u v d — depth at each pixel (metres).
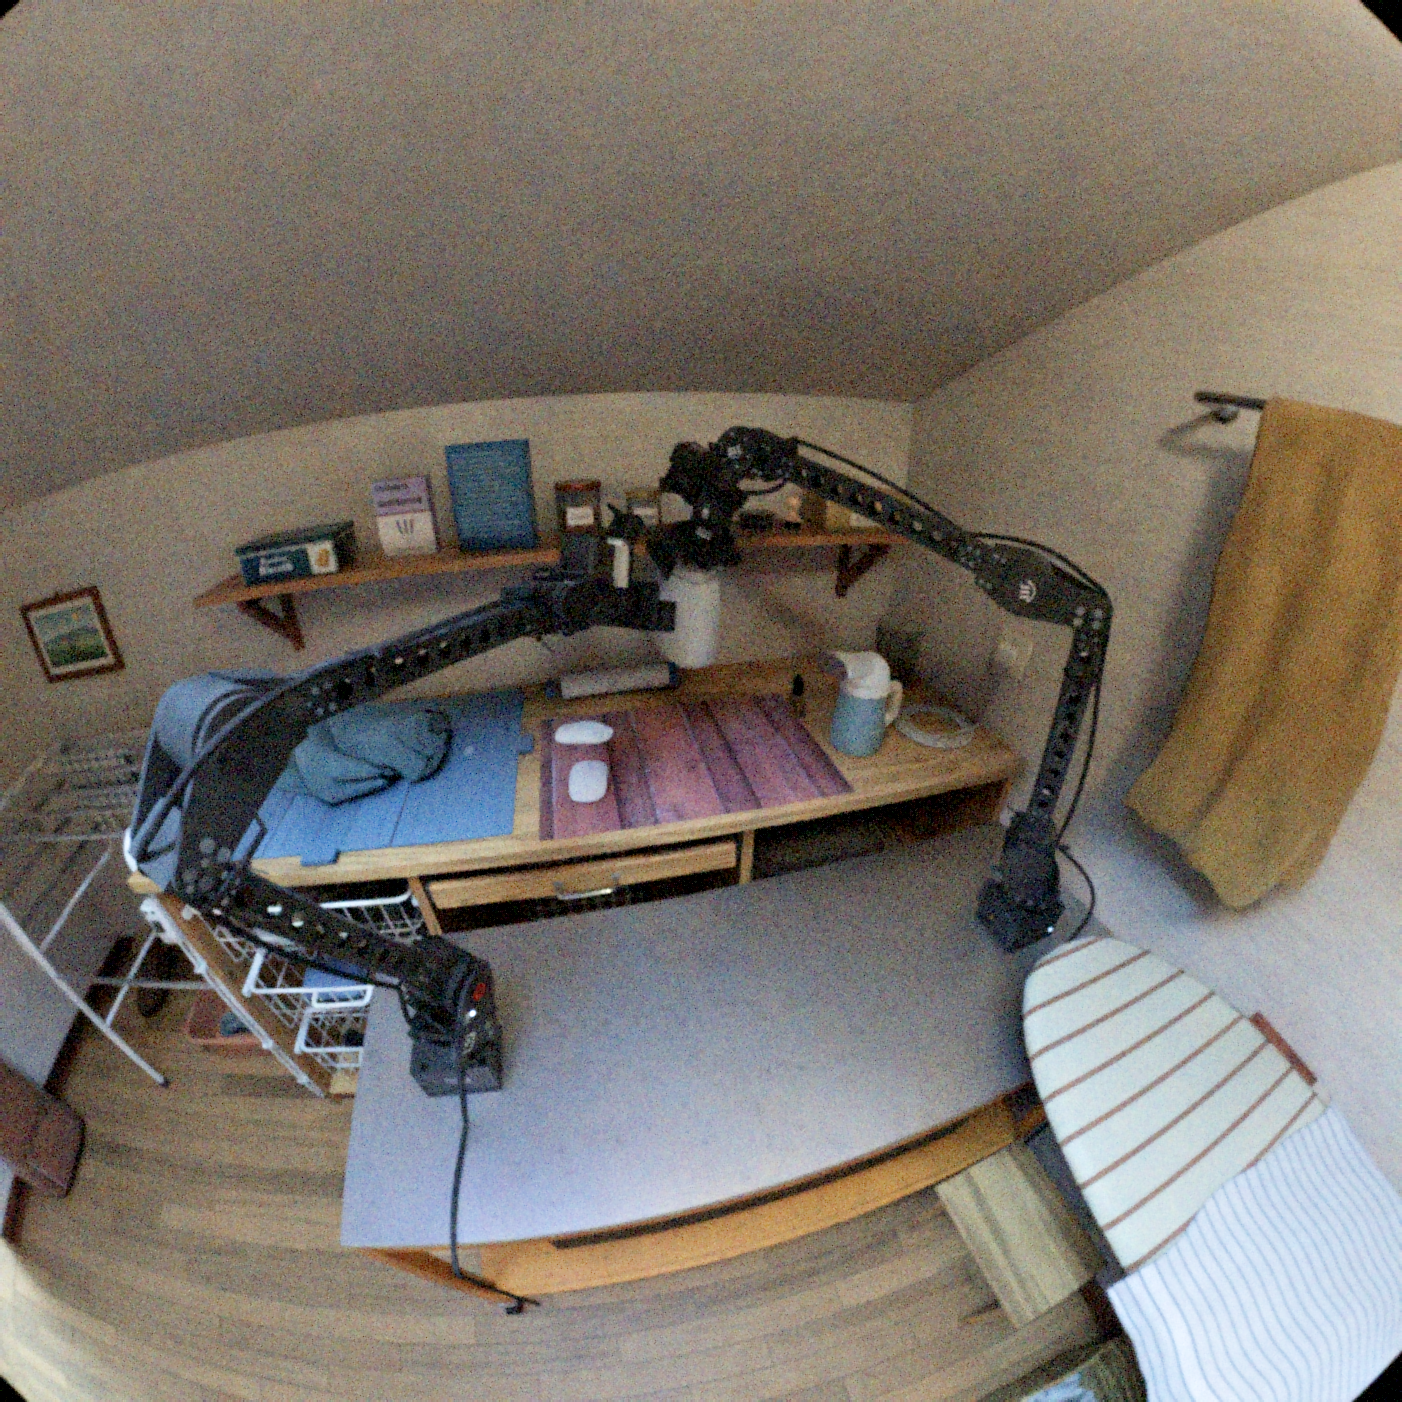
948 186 0.450
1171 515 0.612
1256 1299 0.174
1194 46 0.159
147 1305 0.468
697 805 0.882
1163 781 0.583
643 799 0.897
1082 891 0.840
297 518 0.985
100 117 0.151
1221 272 0.424
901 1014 0.649
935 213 0.501
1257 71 0.143
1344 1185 0.218
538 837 0.815
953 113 0.340
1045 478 0.833
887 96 0.331
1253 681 0.456
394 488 0.919
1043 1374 0.471
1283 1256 0.197
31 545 0.800
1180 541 0.606
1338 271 0.272
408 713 1.005
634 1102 0.560
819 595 1.343
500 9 0.222
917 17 0.235
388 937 0.452
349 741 0.899
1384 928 0.328
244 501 0.937
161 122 0.199
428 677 1.219
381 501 0.925
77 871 1.202
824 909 0.819
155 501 0.874
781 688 1.248
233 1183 0.842
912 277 0.647
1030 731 0.957
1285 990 0.452
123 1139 0.824
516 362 0.840
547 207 0.477
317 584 0.883
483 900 0.836
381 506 0.930
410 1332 0.653
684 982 0.710
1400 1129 0.215
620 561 0.725
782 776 0.948
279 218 0.383
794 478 0.668
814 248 0.588
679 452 0.727
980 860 0.892
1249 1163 0.305
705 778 0.947
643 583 0.758
